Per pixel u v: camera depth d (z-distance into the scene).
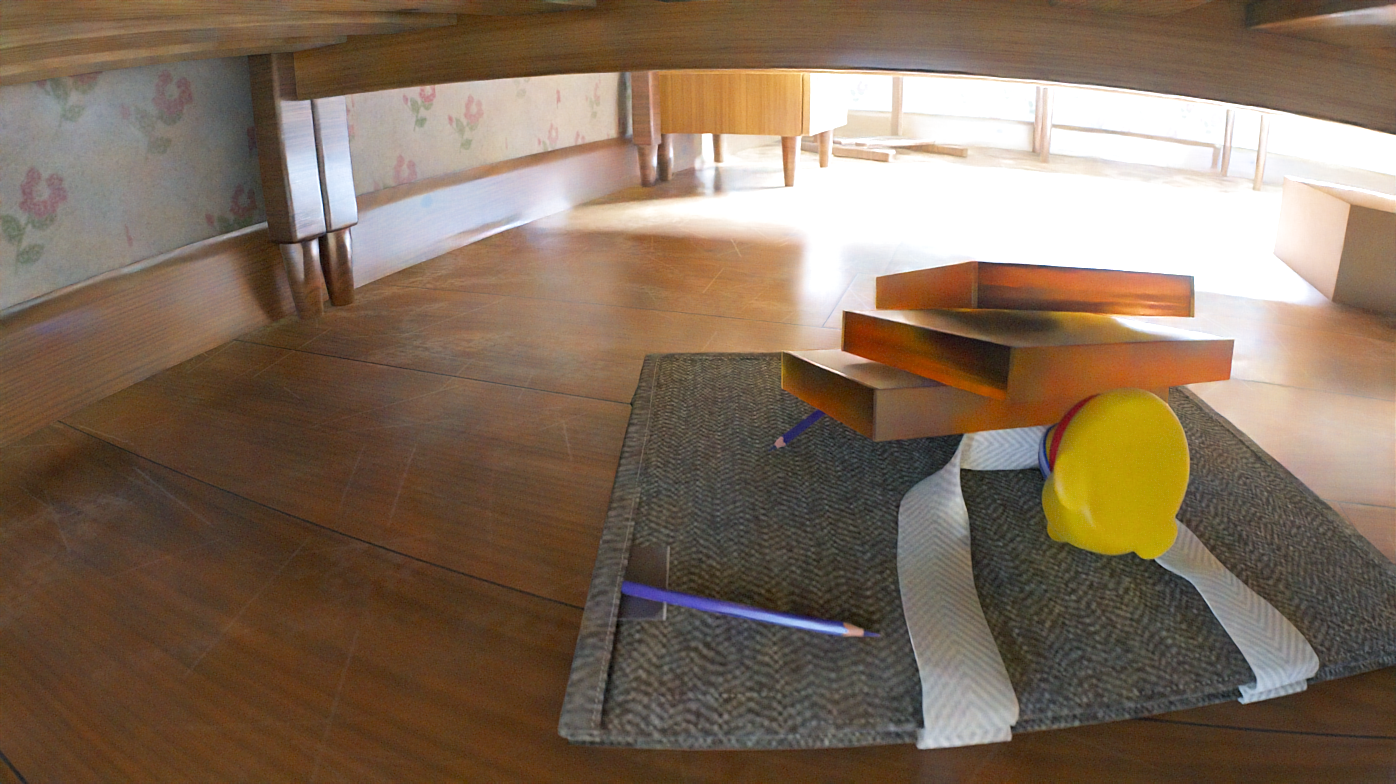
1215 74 0.409
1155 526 0.320
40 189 0.508
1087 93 2.429
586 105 1.415
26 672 0.268
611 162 1.516
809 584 0.344
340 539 0.396
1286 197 1.023
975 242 1.075
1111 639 0.292
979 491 0.414
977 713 0.254
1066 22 0.436
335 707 0.280
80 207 0.550
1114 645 0.288
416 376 0.620
